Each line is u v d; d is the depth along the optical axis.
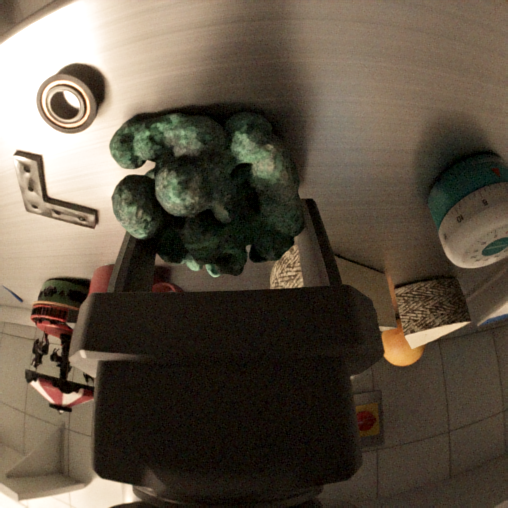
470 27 0.070
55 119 0.104
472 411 0.514
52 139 0.122
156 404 0.072
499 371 0.550
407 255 0.235
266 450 0.065
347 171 0.152
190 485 0.055
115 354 0.078
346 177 0.156
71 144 0.127
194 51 0.094
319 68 0.101
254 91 0.111
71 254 0.229
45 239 0.207
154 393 0.074
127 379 0.076
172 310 0.088
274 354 0.081
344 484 0.479
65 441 0.545
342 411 0.072
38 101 0.094
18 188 0.150
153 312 0.088
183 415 0.071
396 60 0.093
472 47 0.078
